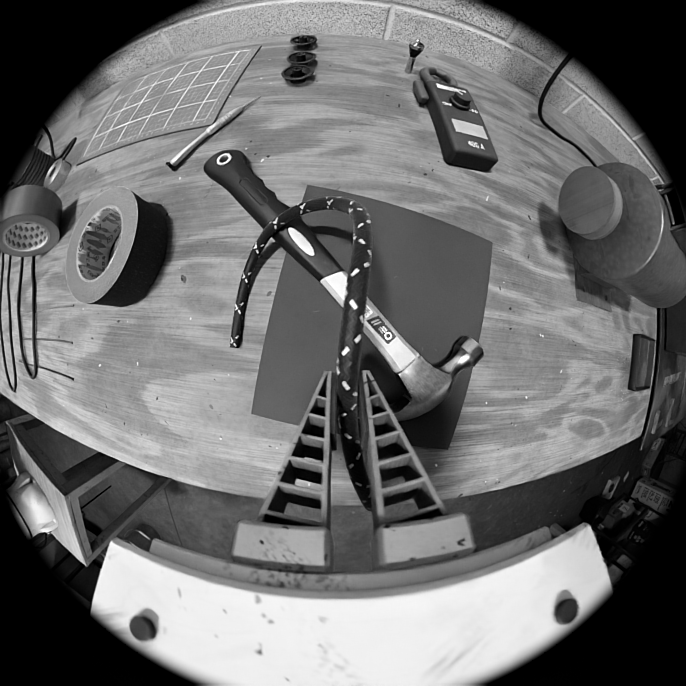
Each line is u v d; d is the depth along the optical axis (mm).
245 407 217
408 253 214
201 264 208
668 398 279
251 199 182
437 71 189
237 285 211
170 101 185
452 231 215
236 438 218
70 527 267
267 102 199
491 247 218
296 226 186
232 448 218
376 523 56
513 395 232
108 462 470
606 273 156
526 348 230
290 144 205
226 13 119
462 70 207
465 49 182
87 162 183
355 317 91
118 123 179
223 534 1141
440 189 216
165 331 209
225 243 208
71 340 199
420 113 210
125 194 148
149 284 199
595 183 116
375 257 213
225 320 212
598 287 232
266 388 214
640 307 247
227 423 217
